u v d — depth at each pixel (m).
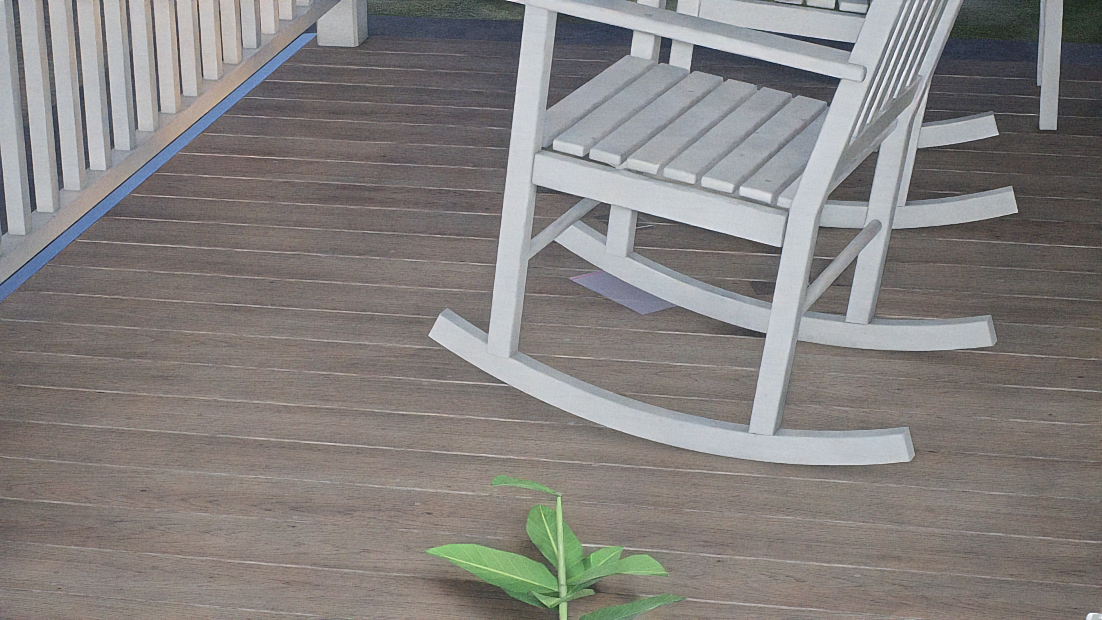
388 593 3.695
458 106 5.919
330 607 3.659
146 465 4.117
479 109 5.895
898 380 4.386
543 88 4.032
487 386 4.392
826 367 4.444
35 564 3.799
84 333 4.651
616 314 4.693
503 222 4.121
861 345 4.513
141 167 5.551
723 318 4.596
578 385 4.180
